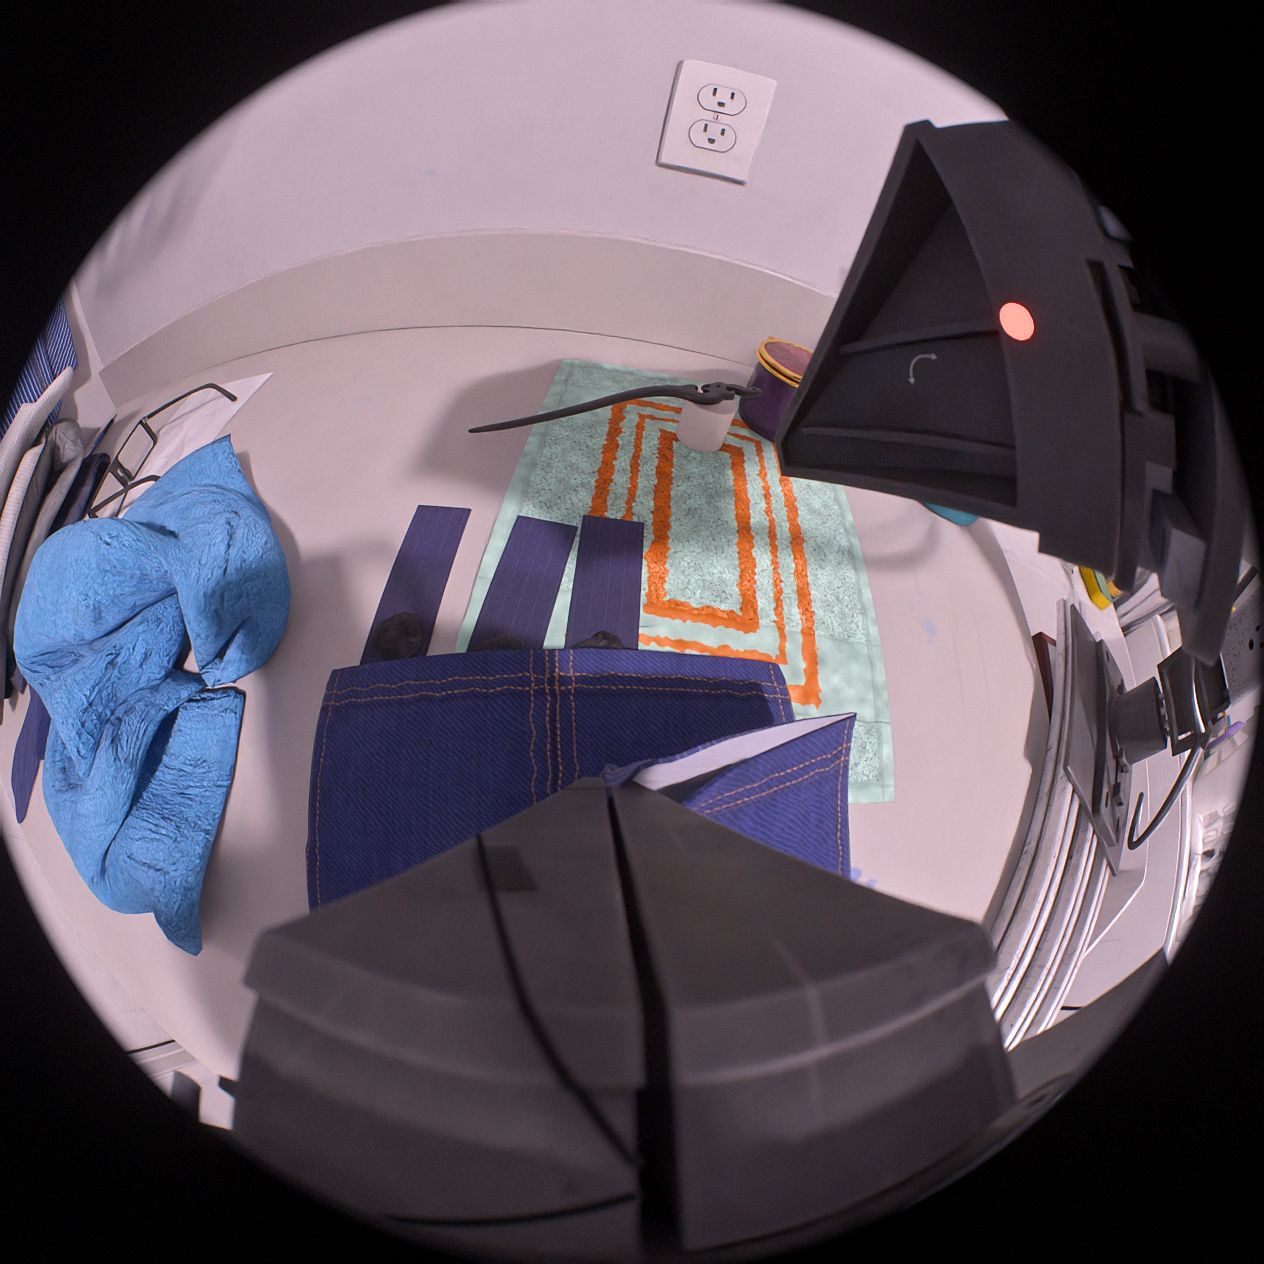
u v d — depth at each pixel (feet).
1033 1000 0.263
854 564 0.746
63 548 0.183
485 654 0.554
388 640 0.565
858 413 0.252
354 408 0.804
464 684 0.533
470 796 0.472
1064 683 0.691
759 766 0.371
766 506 0.771
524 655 0.561
